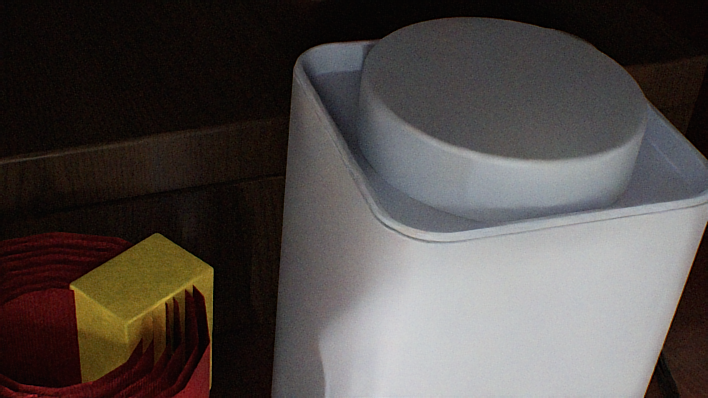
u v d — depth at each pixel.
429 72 0.310
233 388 0.416
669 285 0.309
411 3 0.473
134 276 0.309
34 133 0.365
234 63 0.416
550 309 0.297
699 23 0.523
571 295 0.297
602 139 0.290
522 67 0.318
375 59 0.313
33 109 0.377
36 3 0.440
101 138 0.367
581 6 0.488
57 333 0.314
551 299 0.295
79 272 0.313
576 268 0.291
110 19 0.435
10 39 0.415
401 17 0.461
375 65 0.310
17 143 0.360
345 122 0.322
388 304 0.283
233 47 0.426
